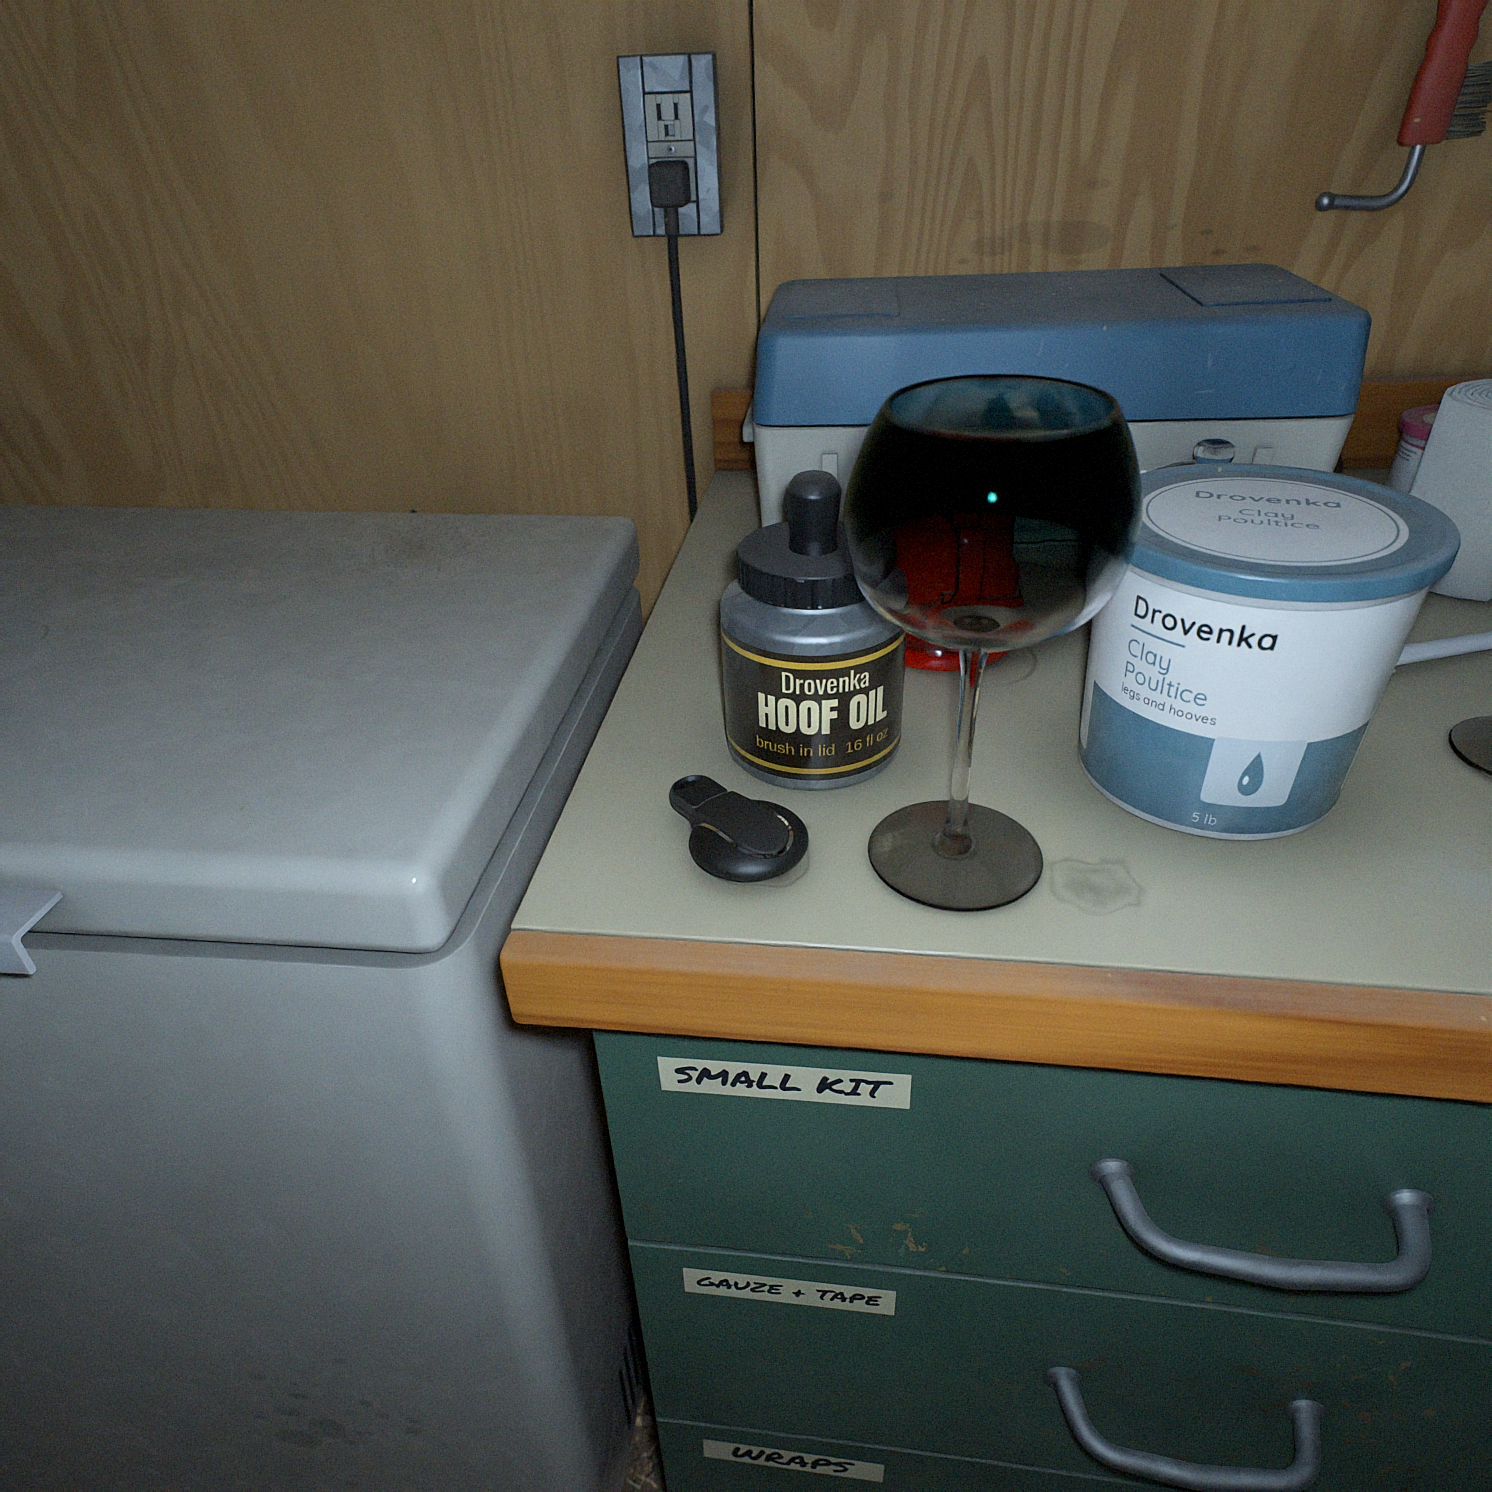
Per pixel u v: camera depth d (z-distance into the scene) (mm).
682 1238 575
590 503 983
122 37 824
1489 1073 391
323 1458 863
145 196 885
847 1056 477
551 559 800
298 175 860
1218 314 603
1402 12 720
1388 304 814
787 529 508
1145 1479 651
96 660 683
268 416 977
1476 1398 557
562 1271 743
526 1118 647
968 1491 691
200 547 844
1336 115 754
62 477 1040
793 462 660
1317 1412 577
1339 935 419
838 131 794
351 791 547
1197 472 498
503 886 589
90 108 854
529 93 806
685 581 733
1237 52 741
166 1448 886
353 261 891
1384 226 786
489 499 994
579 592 750
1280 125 760
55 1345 804
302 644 693
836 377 630
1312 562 406
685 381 845
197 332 942
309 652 682
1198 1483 554
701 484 959
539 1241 690
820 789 513
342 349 933
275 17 802
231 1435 859
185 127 852
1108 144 778
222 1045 579
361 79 816
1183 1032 400
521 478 978
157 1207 680
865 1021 419
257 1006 557
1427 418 772
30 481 1047
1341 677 419
